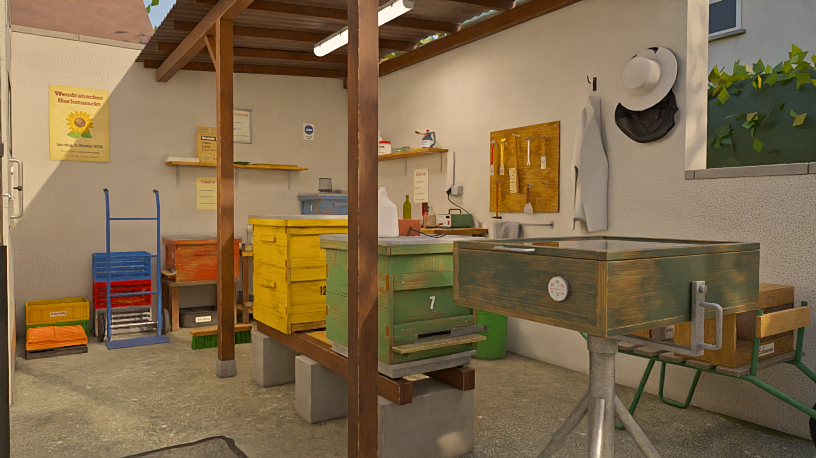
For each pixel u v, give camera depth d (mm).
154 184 4886
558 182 3559
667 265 1454
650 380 3059
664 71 2913
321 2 3642
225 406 2835
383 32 4466
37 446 2349
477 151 4216
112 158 4701
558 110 3566
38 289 4436
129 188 4778
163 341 4206
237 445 2365
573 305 1401
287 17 3858
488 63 4103
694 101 2916
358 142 1897
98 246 4660
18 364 3593
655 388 3035
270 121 5448
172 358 3749
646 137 2991
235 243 4843
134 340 4230
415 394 2170
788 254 2494
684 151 2884
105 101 4658
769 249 2557
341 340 2346
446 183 4535
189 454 2274
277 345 3171
